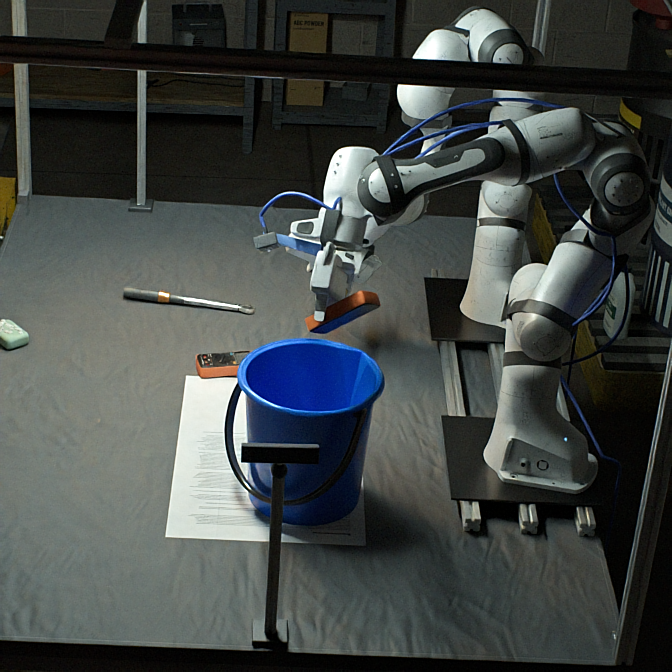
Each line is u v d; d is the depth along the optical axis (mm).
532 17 6852
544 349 3008
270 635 2804
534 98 3504
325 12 6475
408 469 3286
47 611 2840
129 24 2299
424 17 6827
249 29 6215
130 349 3624
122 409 3411
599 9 6850
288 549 3035
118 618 2836
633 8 6856
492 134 2887
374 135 6722
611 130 2942
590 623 2904
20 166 4201
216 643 2795
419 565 3017
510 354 3153
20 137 4162
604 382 4931
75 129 6584
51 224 4133
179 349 3638
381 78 2283
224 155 6453
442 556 3045
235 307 3793
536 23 4030
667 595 4217
